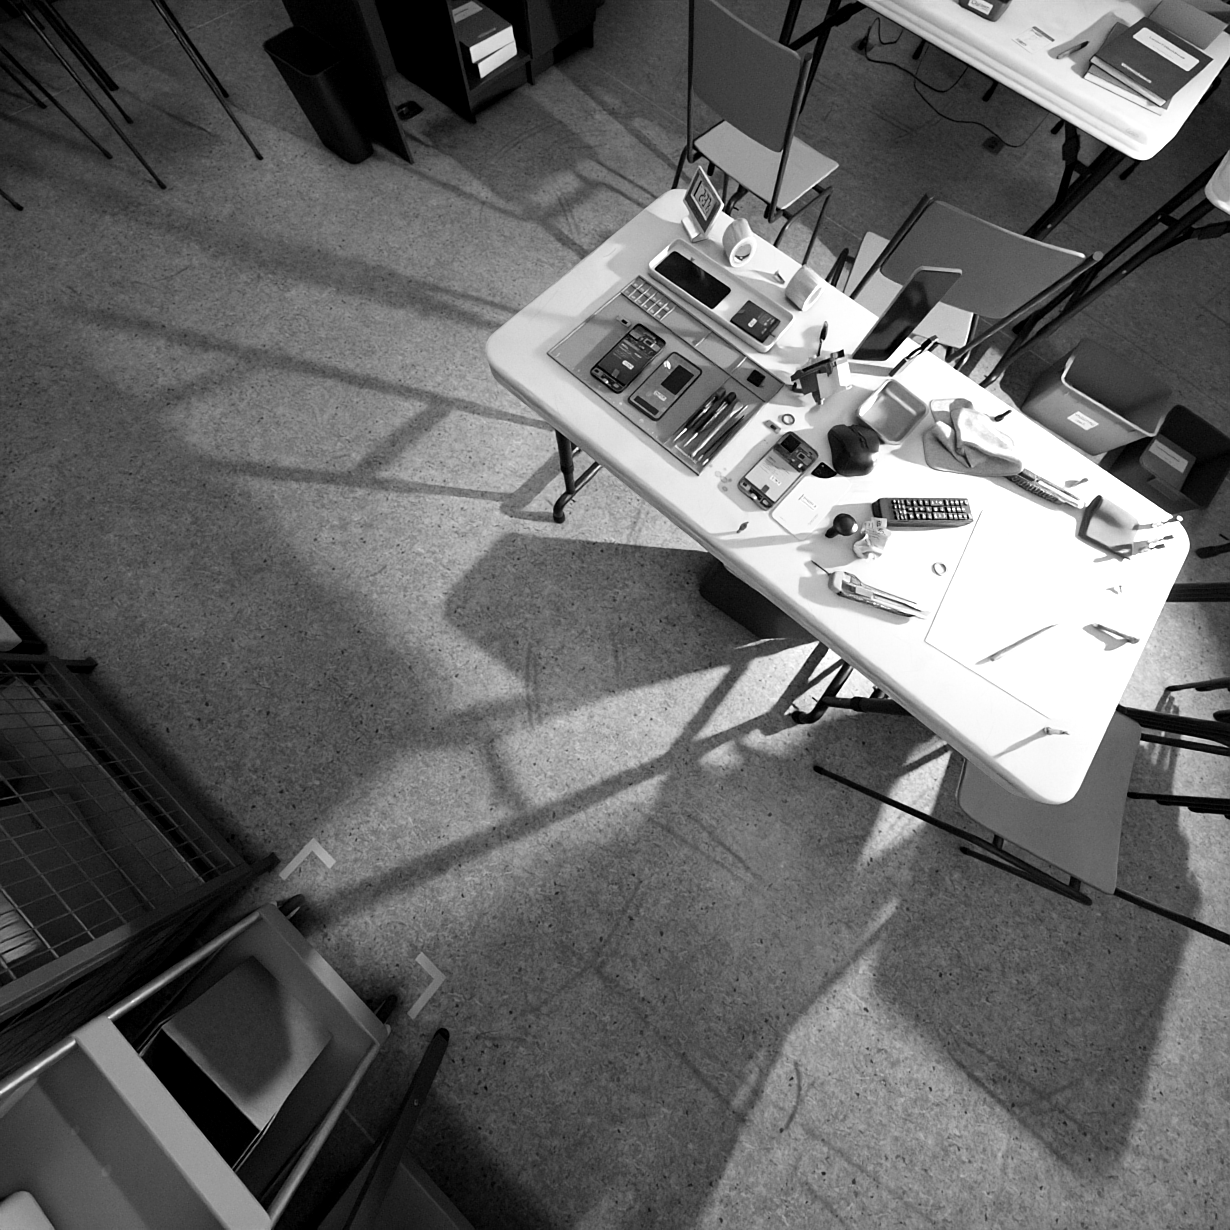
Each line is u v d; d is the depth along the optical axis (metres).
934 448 0.689
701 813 1.205
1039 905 1.201
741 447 0.667
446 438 1.455
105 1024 0.636
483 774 1.194
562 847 1.160
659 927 1.127
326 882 1.104
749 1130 1.031
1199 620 1.466
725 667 1.316
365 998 1.047
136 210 1.617
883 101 2.082
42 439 1.360
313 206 1.678
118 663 1.206
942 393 0.720
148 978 0.940
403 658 1.260
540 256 1.689
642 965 1.103
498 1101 1.014
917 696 0.583
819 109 2.035
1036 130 2.103
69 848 0.928
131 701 1.183
